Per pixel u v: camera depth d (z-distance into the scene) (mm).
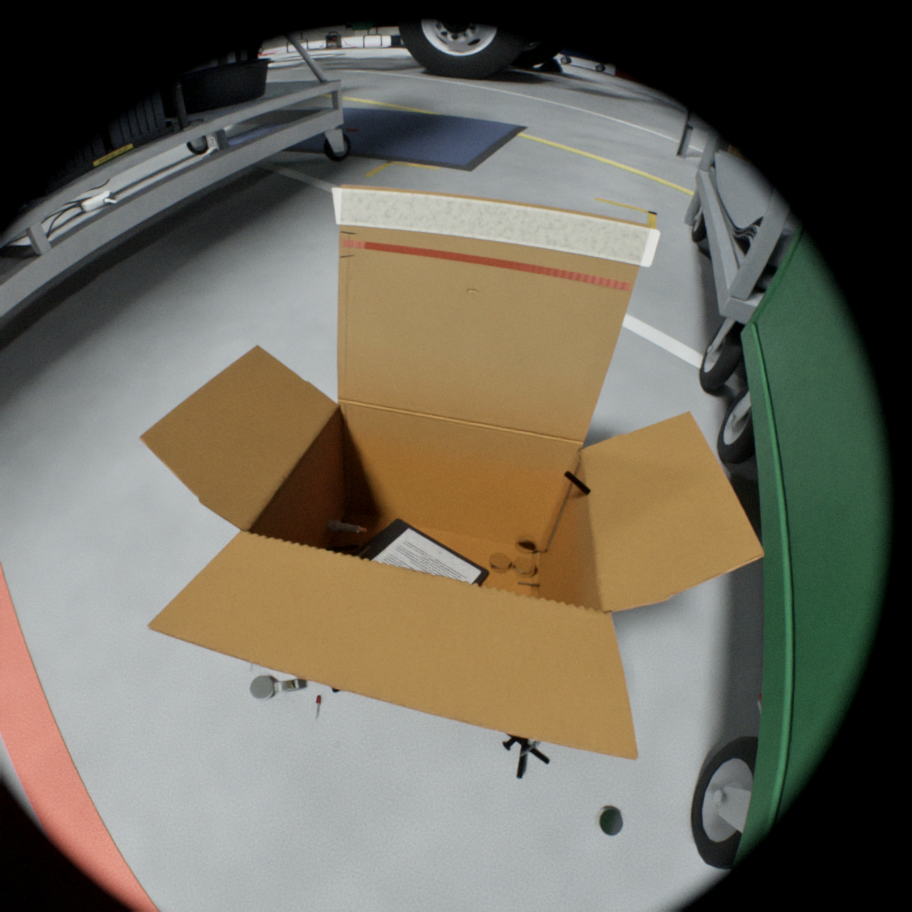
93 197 1254
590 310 351
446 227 340
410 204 336
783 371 407
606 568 299
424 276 366
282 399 403
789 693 257
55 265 705
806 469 324
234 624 230
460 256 351
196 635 219
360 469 506
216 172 956
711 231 726
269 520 341
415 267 363
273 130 1094
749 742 329
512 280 352
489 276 354
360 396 442
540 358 382
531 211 320
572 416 405
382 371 422
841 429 286
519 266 345
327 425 428
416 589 270
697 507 287
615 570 293
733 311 561
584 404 396
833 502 277
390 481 508
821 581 265
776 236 457
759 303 504
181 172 889
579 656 236
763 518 368
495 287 358
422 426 447
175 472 296
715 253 668
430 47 2679
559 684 220
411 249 356
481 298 366
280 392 406
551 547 465
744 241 658
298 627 234
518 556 517
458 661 226
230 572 265
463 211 331
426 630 242
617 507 335
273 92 1083
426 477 491
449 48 2678
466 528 529
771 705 268
